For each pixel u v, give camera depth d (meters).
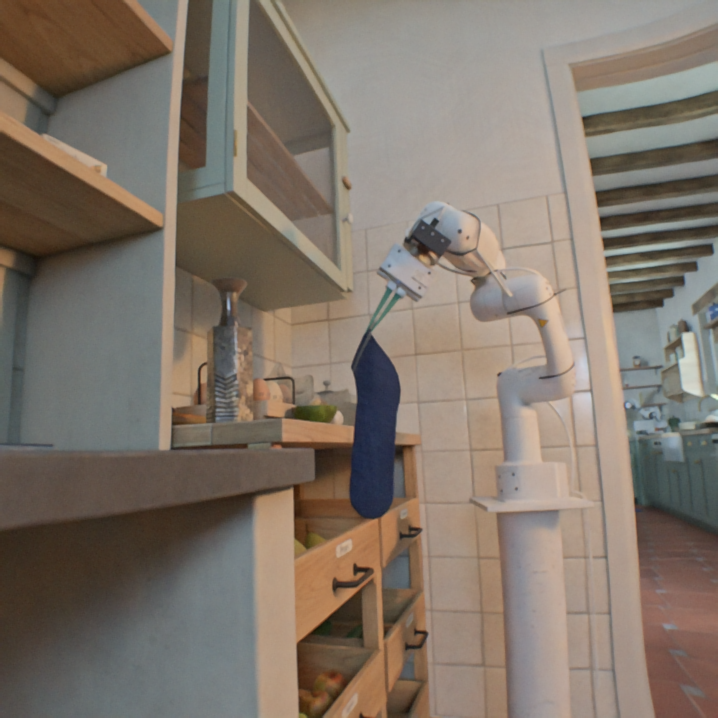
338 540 0.873
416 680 1.484
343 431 0.914
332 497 1.707
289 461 0.574
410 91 1.844
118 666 0.583
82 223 0.724
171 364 0.737
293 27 1.232
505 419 1.150
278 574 0.589
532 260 1.608
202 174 0.931
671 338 6.559
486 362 1.607
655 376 7.611
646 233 4.952
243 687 0.528
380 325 1.743
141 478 0.350
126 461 0.338
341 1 2.011
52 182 0.609
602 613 1.395
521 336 1.584
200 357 1.300
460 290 1.669
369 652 1.060
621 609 1.369
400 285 0.969
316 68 1.375
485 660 1.478
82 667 0.599
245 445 0.793
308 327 1.832
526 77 1.707
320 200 1.515
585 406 1.495
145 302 0.744
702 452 4.388
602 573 1.411
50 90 0.866
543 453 1.513
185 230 1.050
